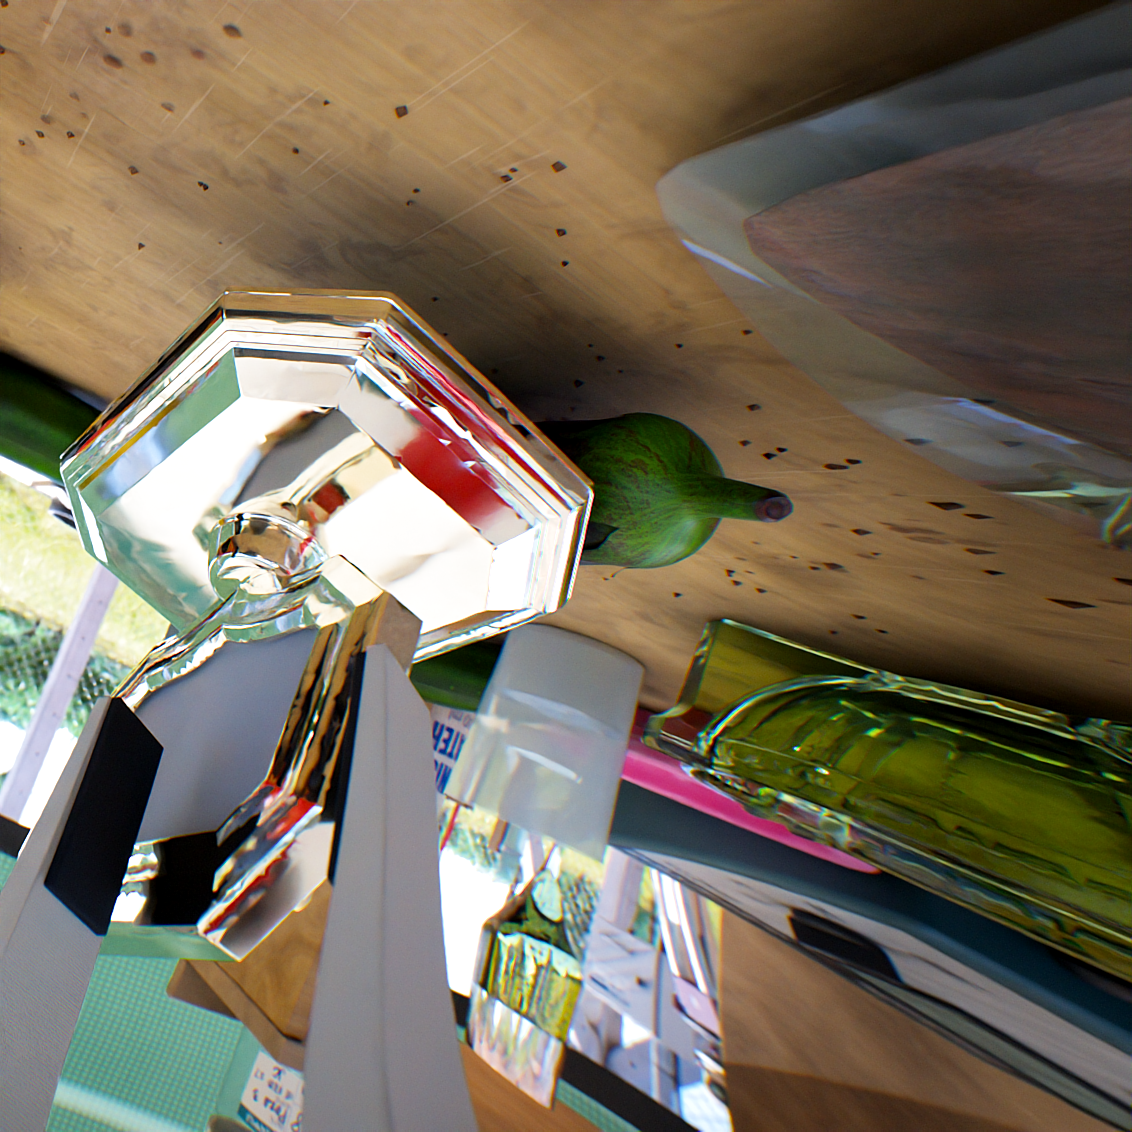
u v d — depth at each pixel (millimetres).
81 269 258
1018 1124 742
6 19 165
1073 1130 733
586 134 125
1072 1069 520
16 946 106
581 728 362
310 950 567
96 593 4162
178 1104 755
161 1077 753
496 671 405
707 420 179
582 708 365
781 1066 801
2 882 751
